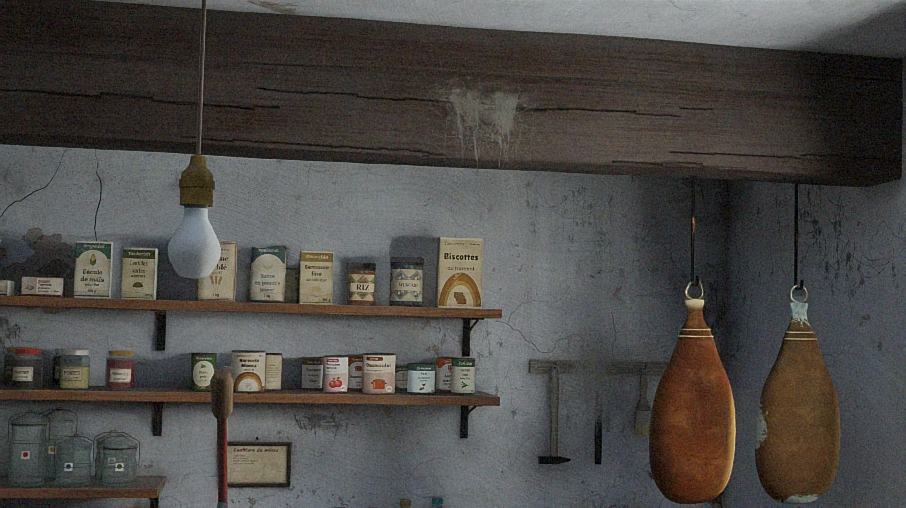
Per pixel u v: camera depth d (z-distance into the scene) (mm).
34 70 2423
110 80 2448
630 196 3728
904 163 2737
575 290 3676
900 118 2754
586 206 3700
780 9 2379
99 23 2450
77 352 3190
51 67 2428
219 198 3507
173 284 3469
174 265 1284
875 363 2831
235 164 3523
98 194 3446
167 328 3458
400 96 2551
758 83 2698
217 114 2482
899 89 2760
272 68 2507
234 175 3521
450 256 3399
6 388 3168
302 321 3528
